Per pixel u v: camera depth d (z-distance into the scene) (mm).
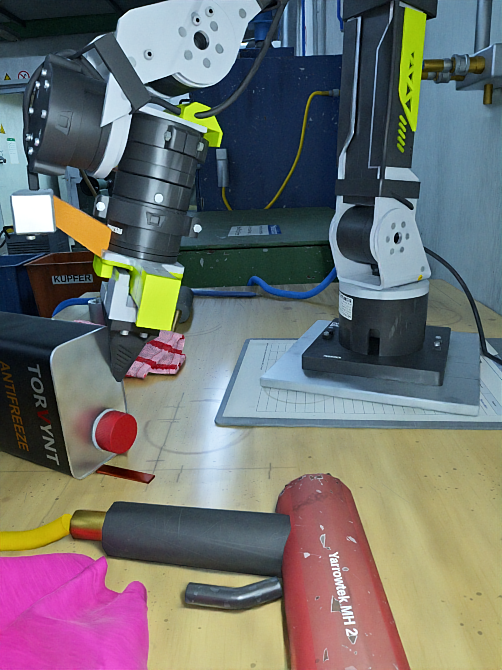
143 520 274
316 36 2897
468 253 919
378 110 436
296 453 396
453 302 789
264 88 1839
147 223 340
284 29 2929
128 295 342
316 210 1749
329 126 1881
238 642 237
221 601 232
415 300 491
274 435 424
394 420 433
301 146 1861
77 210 340
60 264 3034
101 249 355
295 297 844
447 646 229
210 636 241
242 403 475
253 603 232
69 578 275
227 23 326
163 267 338
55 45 10004
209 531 263
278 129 1887
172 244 362
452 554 285
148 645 230
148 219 341
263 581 239
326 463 380
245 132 1892
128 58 298
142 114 330
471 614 245
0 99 7888
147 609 246
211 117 351
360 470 370
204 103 1859
